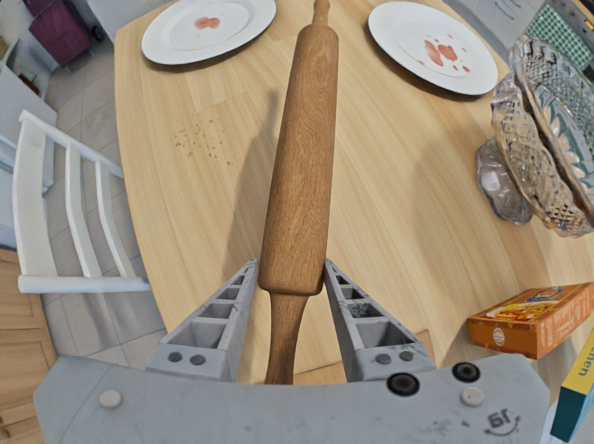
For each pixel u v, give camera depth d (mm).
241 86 370
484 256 309
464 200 326
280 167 163
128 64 397
